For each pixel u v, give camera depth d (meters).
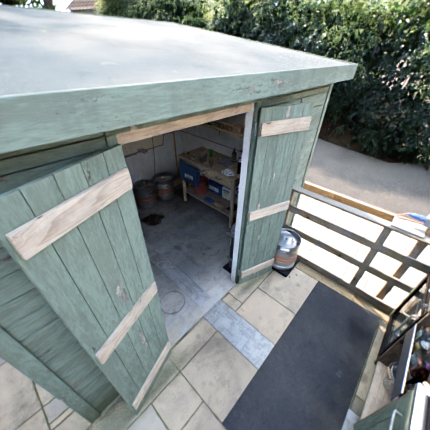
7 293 0.863
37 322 1.008
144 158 3.864
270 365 2.019
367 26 6.331
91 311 0.981
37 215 0.669
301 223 4.393
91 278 0.932
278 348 2.132
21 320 0.949
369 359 2.081
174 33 2.230
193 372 1.967
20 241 0.625
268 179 1.910
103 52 1.100
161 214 3.781
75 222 0.772
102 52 1.097
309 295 2.600
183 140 4.215
